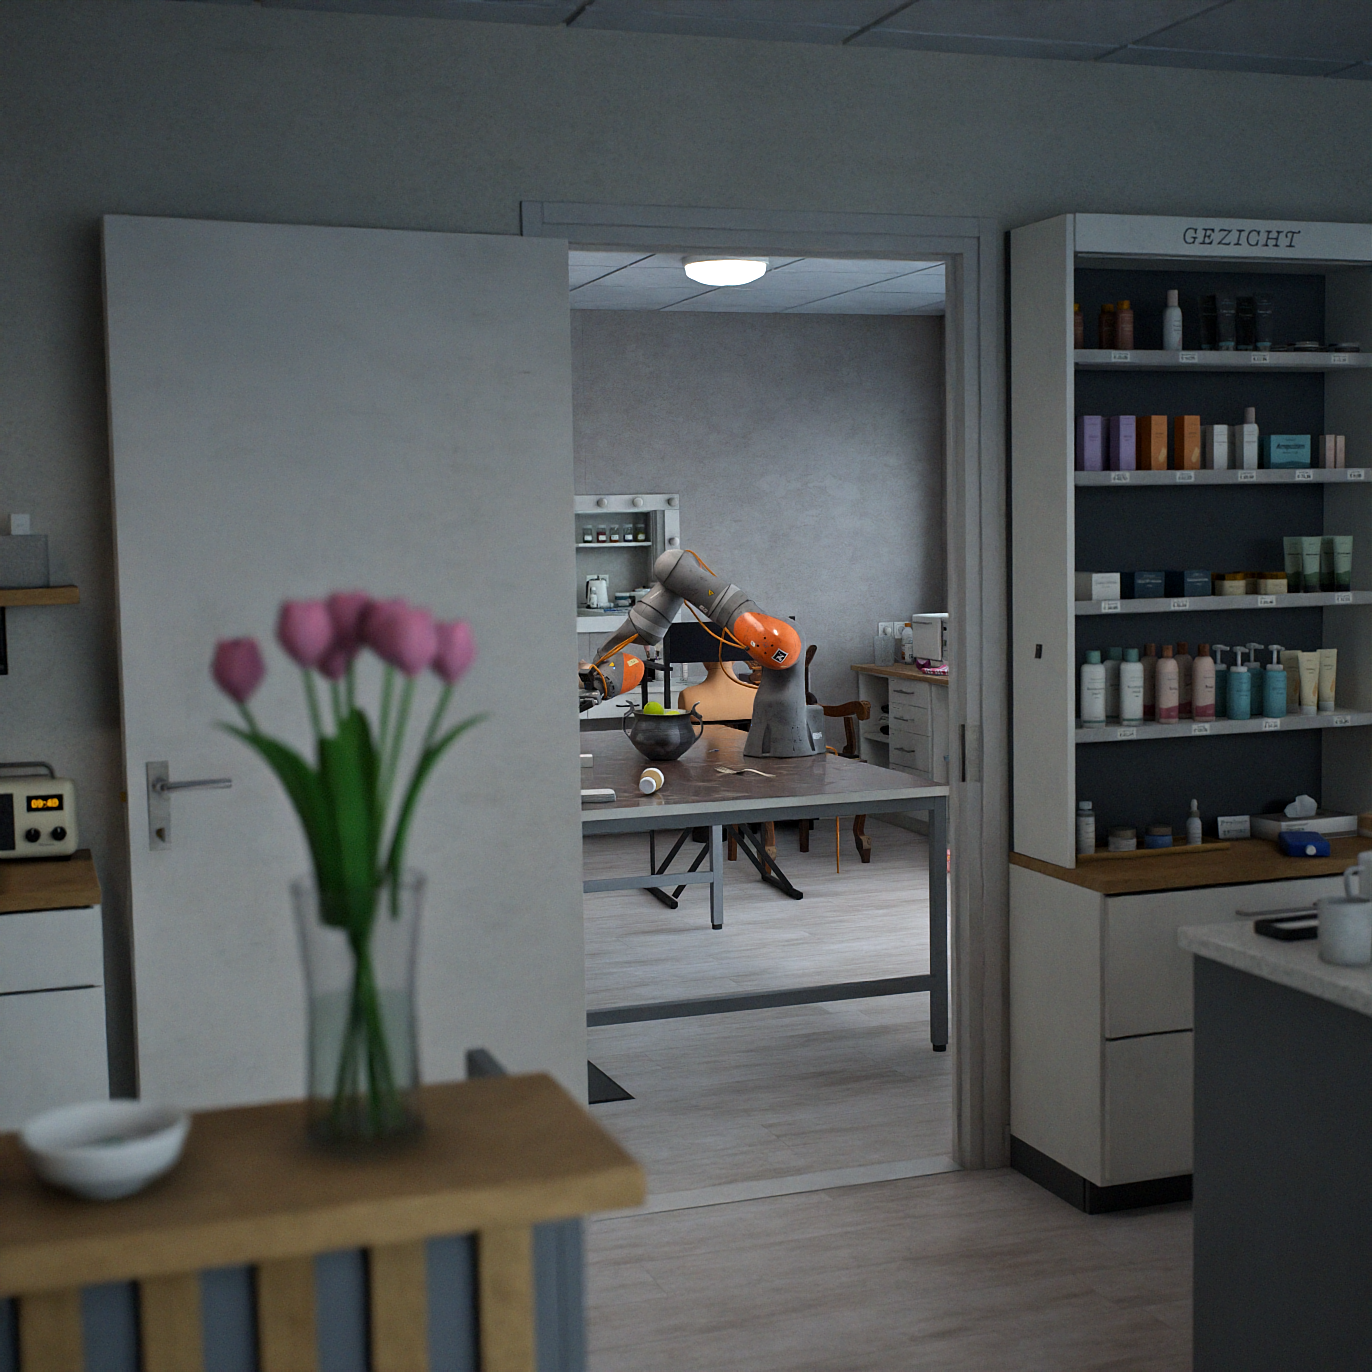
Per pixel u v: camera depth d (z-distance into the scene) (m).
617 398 9.466
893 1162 4.631
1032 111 4.426
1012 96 4.407
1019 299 4.362
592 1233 4.205
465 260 3.941
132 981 3.759
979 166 4.393
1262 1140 2.775
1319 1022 2.640
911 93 4.327
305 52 3.895
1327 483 4.692
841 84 4.271
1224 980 2.846
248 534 3.776
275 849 3.840
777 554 9.793
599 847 9.229
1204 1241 2.925
